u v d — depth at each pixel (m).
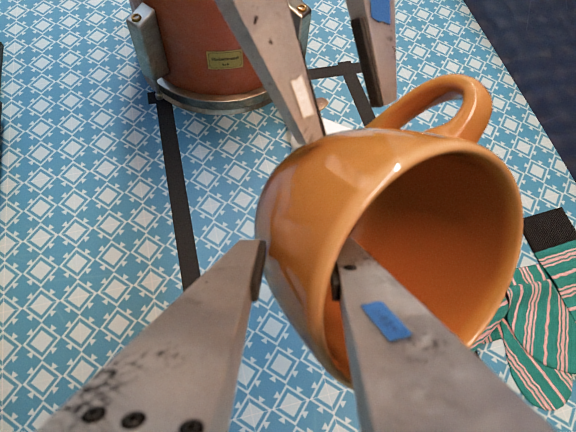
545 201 0.508
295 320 0.131
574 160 0.518
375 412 0.065
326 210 0.119
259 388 0.397
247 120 0.532
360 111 0.549
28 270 0.431
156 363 0.079
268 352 0.412
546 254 0.474
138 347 0.084
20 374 0.388
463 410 0.065
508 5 0.572
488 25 0.619
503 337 0.429
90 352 0.401
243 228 0.467
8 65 0.548
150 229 0.460
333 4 0.637
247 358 0.408
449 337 0.085
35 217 0.457
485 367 0.075
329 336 0.162
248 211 0.477
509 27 0.579
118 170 0.489
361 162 0.123
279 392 0.397
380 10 0.145
